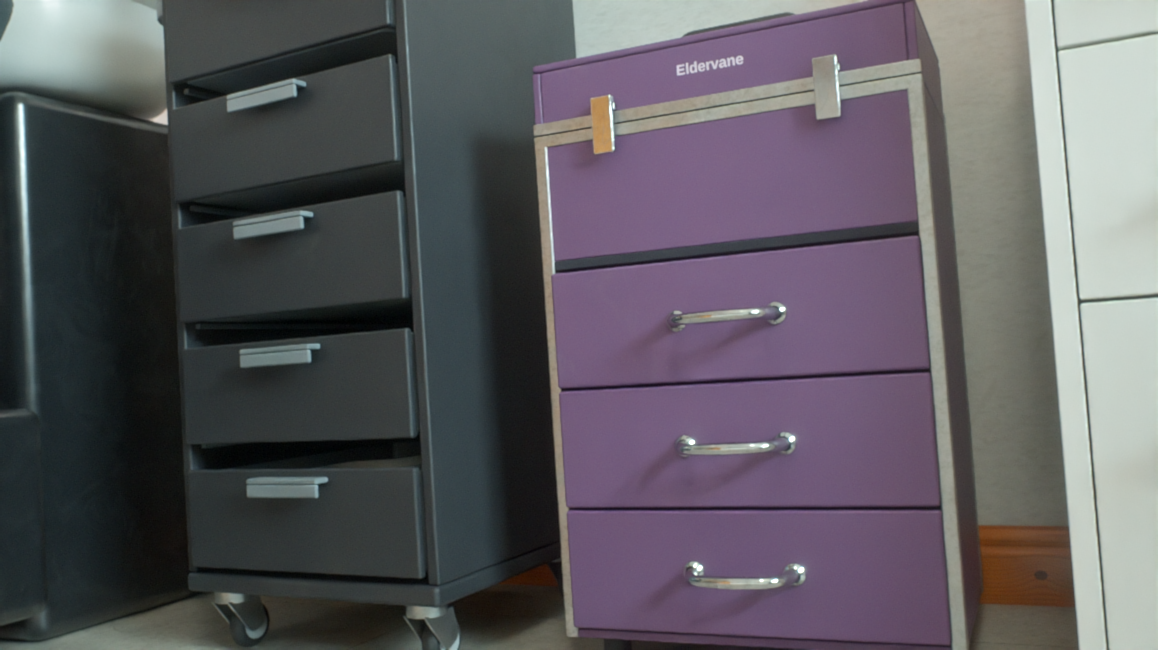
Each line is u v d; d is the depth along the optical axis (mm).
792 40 950
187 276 1187
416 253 1041
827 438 922
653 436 991
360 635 1235
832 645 928
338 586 1082
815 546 925
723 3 1356
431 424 1035
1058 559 1156
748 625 950
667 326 983
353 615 1342
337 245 1080
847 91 927
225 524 1155
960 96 1224
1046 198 780
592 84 1032
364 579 1084
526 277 1221
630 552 999
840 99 930
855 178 925
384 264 1050
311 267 1097
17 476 1198
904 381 896
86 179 1395
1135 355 755
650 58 1007
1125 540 756
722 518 961
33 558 1208
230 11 1157
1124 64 760
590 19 1443
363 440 1462
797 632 931
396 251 1043
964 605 882
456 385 1078
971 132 1218
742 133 968
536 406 1218
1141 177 754
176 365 1509
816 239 938
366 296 1061
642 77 1010
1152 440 749
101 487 1379
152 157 1499
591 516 1016
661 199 1001
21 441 1206
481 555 1094
